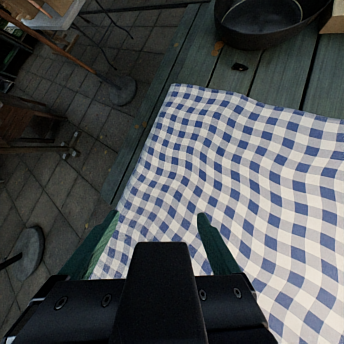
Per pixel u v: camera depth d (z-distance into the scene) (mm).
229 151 339
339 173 259
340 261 227
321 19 347
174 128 413
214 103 392
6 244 1515
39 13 1338
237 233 285
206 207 320
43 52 2855
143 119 829
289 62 354
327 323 213
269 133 320
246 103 360
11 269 1380
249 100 359
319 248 239
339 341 205
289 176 284
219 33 409
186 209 334
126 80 1539
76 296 53
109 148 1407
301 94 322
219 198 316
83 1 1100
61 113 1919
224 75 409
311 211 257
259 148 318
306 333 217
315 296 225
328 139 279
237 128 349
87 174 1406
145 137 783
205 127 380
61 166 1583
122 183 745
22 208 1602
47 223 1396
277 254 255
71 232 1261
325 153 275
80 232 1227
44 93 2283
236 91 381
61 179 1518
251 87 371
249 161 317
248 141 331
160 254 56
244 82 380
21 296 1242
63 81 2177
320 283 227
